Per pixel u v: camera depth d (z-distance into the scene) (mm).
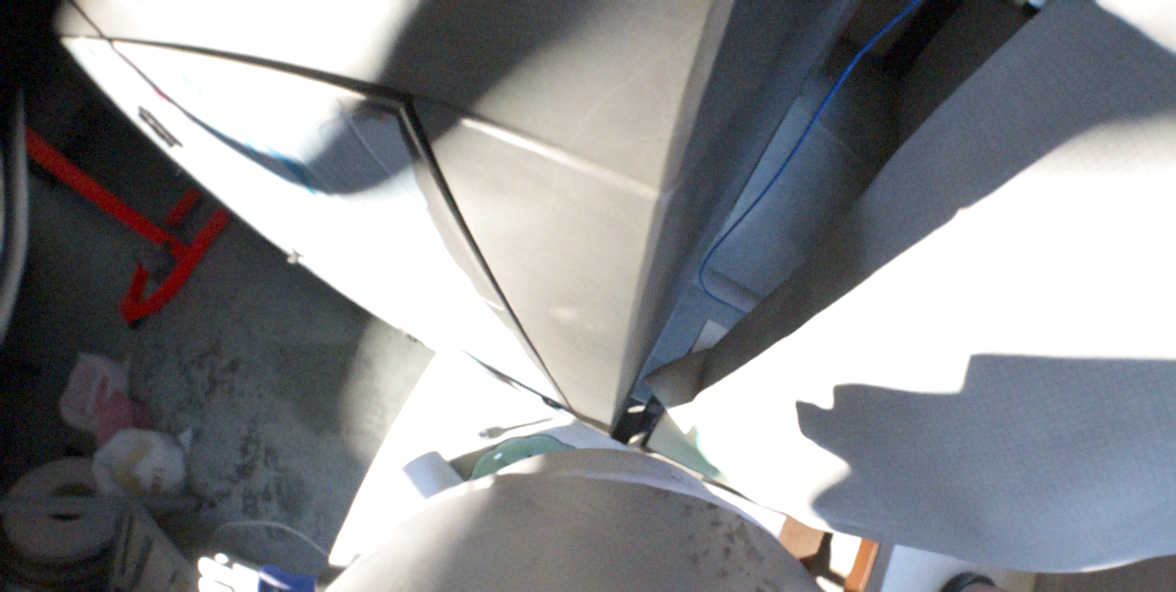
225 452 634
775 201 1479
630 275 63
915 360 86
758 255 1361
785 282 179
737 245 1347
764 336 182
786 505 219
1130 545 64
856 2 1179
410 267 127
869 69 2404
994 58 63
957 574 365
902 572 344
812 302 135
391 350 907
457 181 54
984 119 61
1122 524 56
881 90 2302
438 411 330
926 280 78
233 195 211
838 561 935
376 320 912
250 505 633
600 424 398
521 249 71
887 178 97
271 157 73
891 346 94
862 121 1982
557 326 113
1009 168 53
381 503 287
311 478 735
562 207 51
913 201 82
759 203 1447
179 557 335
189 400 606
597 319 91
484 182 52
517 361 230
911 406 92
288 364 782
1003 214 55
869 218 103
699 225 220
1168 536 57
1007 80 54
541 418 360
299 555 659
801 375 148
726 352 239
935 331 77
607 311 83
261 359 748
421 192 62
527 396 361
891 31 2266
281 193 111
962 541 101
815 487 176
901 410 96
